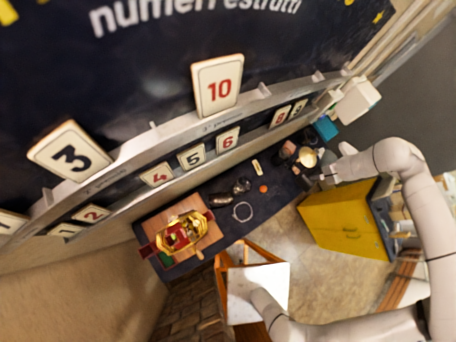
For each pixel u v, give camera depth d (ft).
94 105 0.261
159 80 0.322
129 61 0.232
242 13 0.249
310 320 4.253
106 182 0.419
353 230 3.070
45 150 0.221
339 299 4.643
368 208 2.567
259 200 2.170
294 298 4.505
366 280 5.048
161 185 0.889
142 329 1.821
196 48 0.293
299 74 0.654
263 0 0.228
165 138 0.431
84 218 0.634
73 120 0.244
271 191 2.238
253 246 3.459
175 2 0.172
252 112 0.599
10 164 0.172
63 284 1.110
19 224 0.259
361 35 0.490
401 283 4.229
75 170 0.325
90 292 1.452
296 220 5.415
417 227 0.446
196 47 0.290
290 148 2.379
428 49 1.001
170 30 0.220
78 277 1.421
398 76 1.824
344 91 1.426
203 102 0.439
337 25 0.379
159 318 2.455
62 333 0.658
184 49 0.280
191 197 1.972
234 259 4.694
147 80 0.301
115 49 0.192
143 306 2.346
